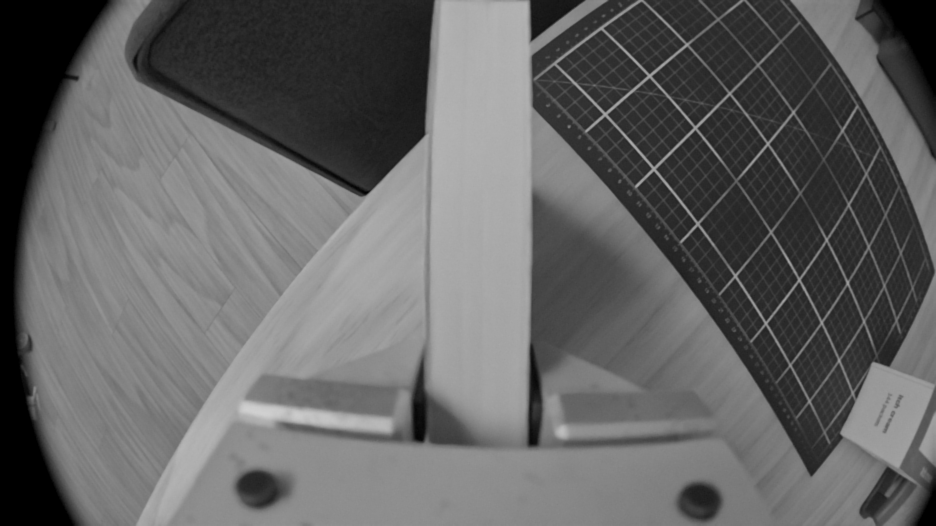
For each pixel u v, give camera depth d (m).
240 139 0.979
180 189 0.984
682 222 0.287
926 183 0.293
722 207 0.287
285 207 1.002
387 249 0.286
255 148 0.984
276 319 0.288
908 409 0.231
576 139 0.281
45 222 0.960
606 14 0.272
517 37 0.076
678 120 0.281
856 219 0.291
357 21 0.230
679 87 0.278
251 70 0.199
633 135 0.281
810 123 0.282
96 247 0.985
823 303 0.297
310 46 0.219
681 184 0.285
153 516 0.303
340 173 0.422
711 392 0.302
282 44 0.200
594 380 0.087
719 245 0.290
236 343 1.029
